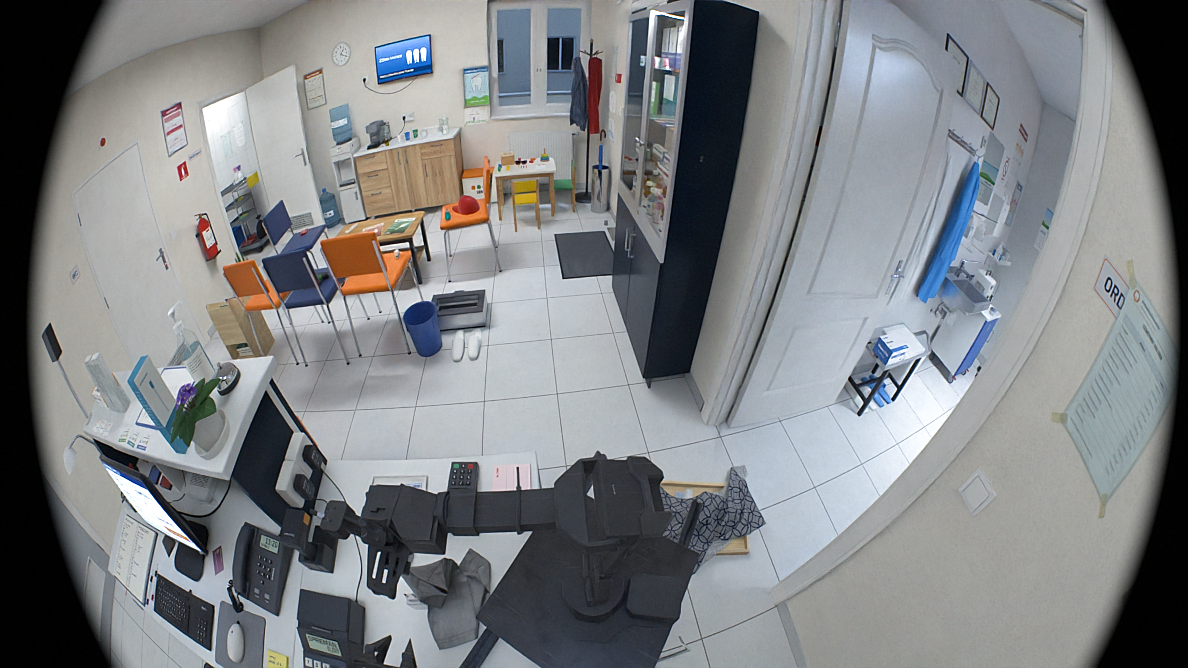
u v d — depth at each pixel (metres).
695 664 1.043
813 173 1.105
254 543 0.523
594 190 3.833
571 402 2.022
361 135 3.418
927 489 0.584
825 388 1.913
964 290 1.916
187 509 0.503
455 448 1.733
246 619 0.395
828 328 1.584
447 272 2.957
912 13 0.796
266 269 1.548
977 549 0.389
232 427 0.451
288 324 2.317
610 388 2.115
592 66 3.318
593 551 0.342
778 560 1.353
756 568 1.335
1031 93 0.944
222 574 0.442
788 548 1.391
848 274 1.392
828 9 0.747
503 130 3.903
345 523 0.367
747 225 1.404
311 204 3.286
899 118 0.954
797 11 0.820
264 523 0.615
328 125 3.184
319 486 0.753
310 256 3.174
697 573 1.337
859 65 0.833
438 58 3.194
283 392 1.807
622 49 2.883
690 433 1.899
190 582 0.351
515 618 0.595
